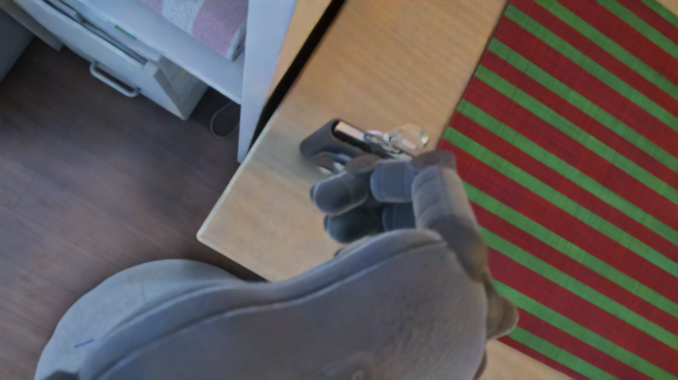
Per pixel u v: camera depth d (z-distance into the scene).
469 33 0.394
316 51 0.366
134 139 1.197
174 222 1.218
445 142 0.385
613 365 0.421
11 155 1.136
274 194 0.358
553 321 0.408
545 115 0.406
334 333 0.107
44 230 1.151
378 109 0.376
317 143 0.288
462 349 0.127
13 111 1.137
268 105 0.445
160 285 1.047
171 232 1.216
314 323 0.106
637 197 0.427
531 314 0.403
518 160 0.400
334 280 0.113
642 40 0.428
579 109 0.413
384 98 0.377
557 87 0.409
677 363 0.437
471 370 0.137
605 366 0.419
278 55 0.223
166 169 1.214
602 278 0.419
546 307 0.406
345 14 0.370
